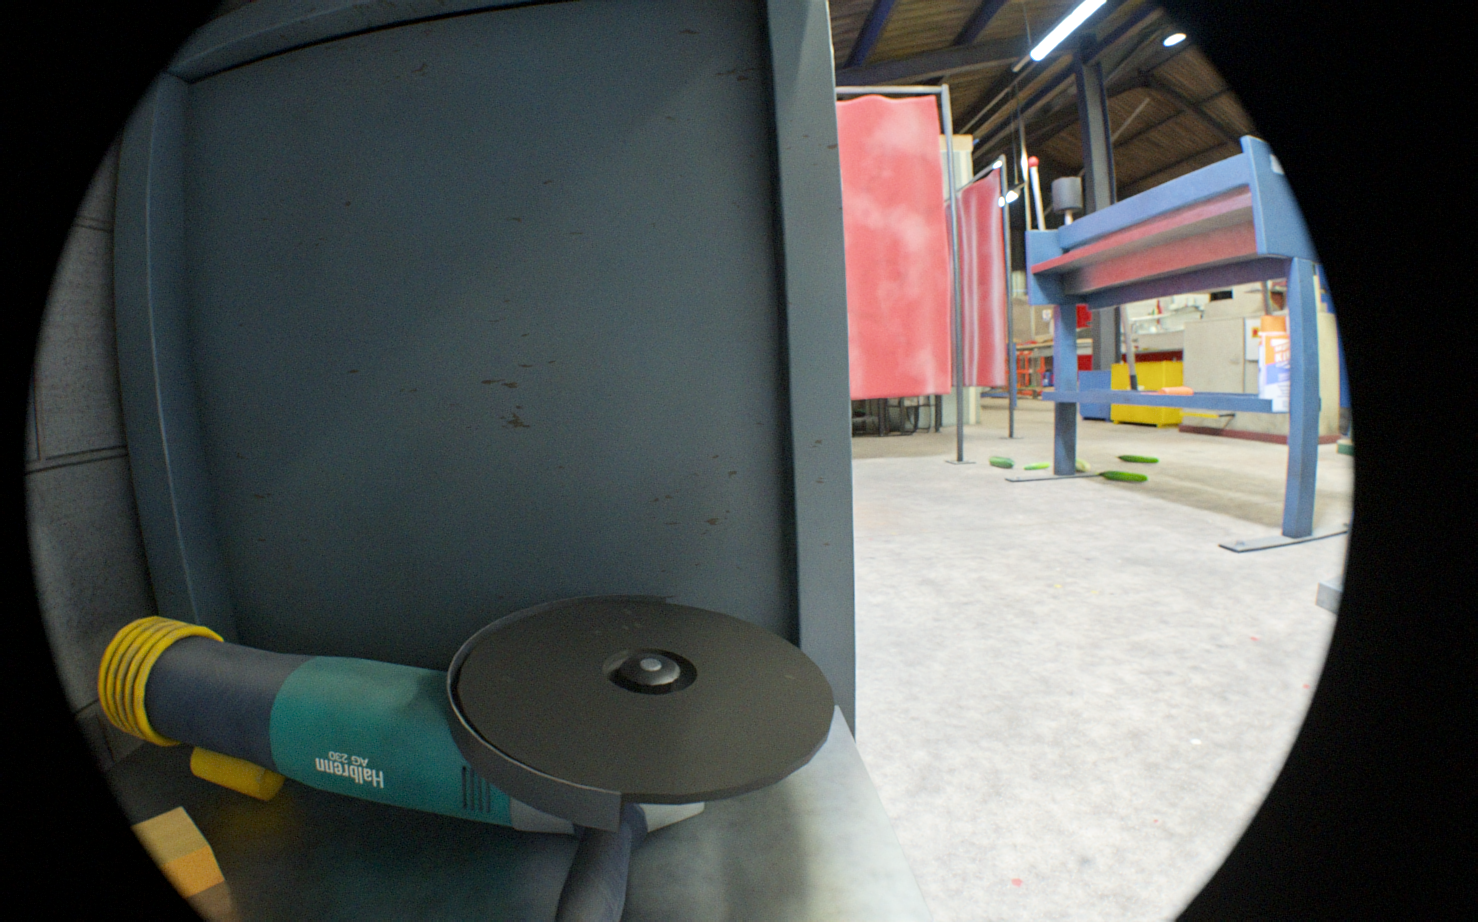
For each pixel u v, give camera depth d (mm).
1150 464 2545
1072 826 529
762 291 499
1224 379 3253
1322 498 1622
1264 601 965
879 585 1284
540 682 332
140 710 336
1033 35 5128
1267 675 719
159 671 349
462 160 485
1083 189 14128
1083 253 1902
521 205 491
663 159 484
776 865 323
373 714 340
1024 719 729
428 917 290
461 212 492
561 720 296
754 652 397
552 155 484
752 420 514
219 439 521
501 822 340
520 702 309
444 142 483
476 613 542
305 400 516
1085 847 498
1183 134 10559
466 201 490
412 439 520
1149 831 497
